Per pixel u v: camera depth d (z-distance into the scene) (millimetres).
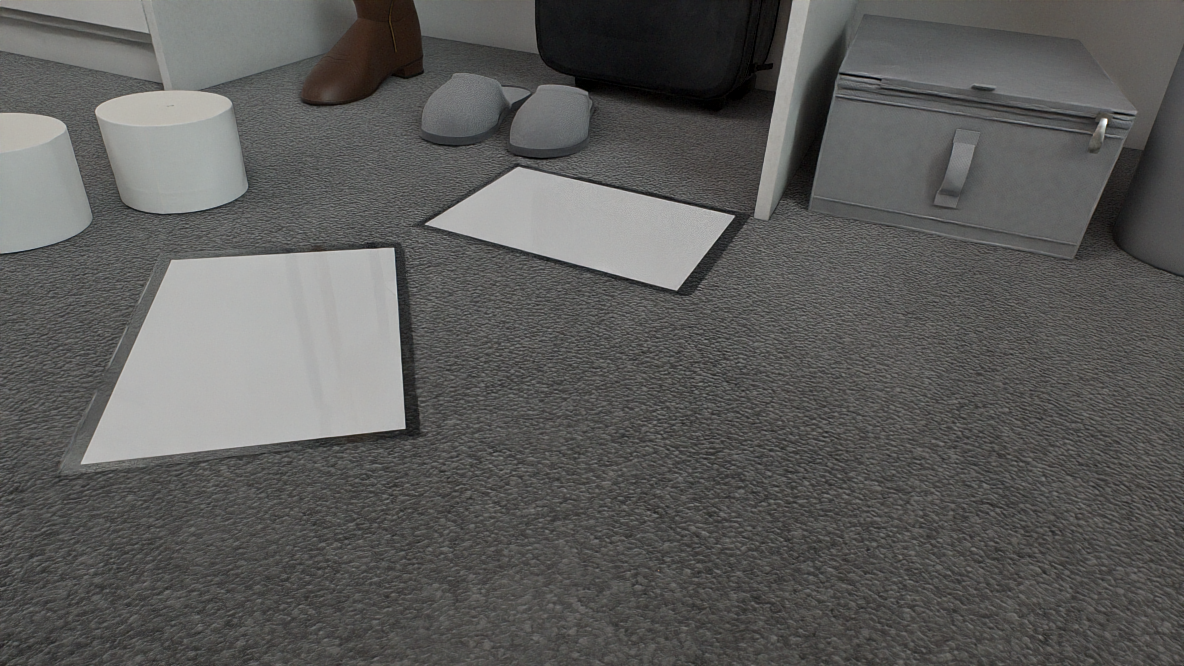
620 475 535
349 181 944
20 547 454
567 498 514
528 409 591
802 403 618
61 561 447
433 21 1601
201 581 441
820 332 711
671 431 579
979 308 767
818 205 942
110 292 697
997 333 728
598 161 1053
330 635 417
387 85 1300
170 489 500
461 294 731
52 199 750
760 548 487
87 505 484
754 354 673
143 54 1219
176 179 818
